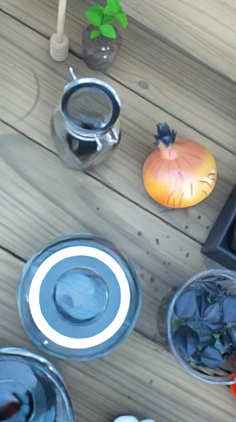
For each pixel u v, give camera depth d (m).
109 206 0.454
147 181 0.425
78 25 0.498
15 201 0.439
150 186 0.423
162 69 0.503
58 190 0.449
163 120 0.488
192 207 0.471
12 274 0.421
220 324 0.404
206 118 0.498
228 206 0.456
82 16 0.501
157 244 0.454
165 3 0.461
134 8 0.493
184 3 0.446
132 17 0.508
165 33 0.503
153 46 0.508
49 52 0.483
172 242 0.457
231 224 0.469
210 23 0.452
